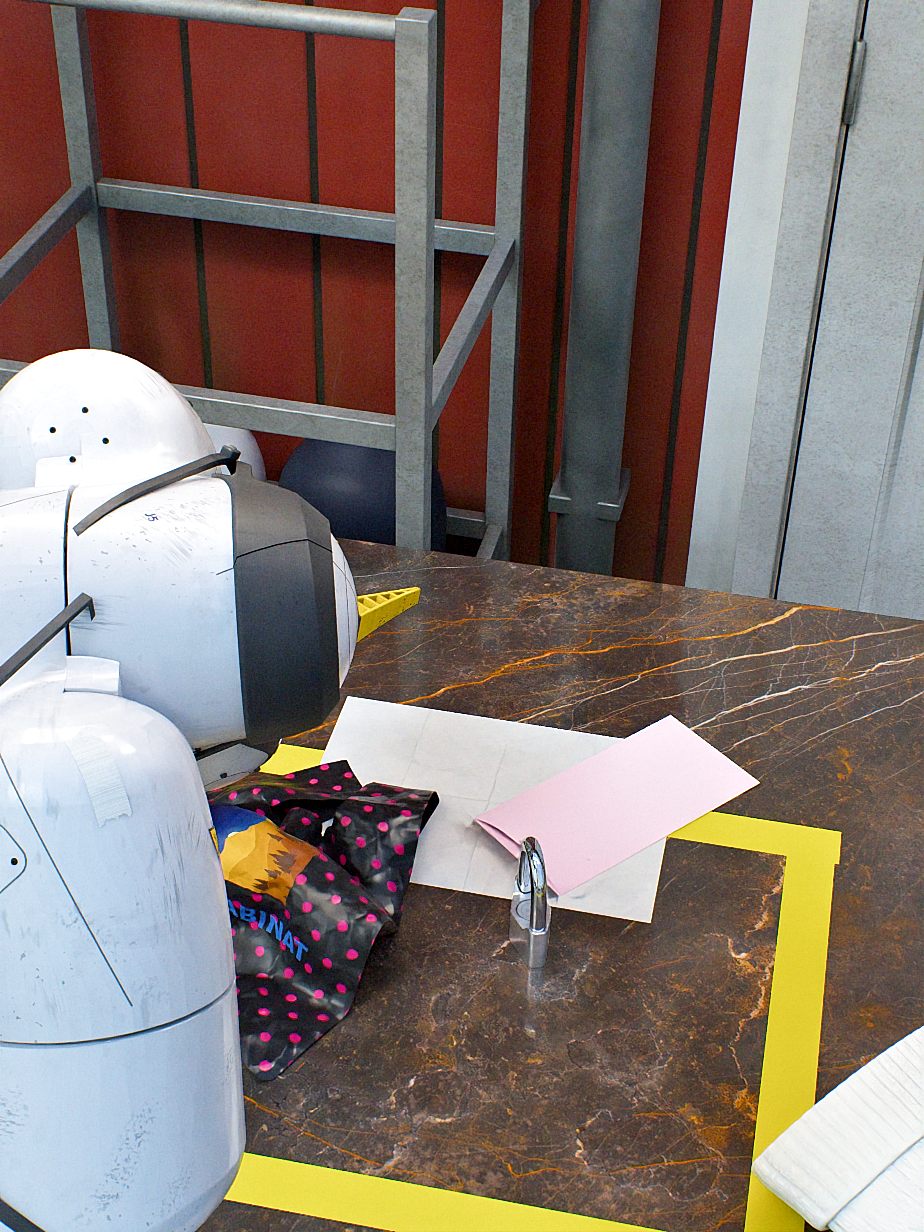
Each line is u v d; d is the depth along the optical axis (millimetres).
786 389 2237
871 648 1722
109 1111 653
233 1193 1239
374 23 1583
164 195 2229
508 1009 1369
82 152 2215
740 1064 1334
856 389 2232
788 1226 1228
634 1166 1263
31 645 685
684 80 2057
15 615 700
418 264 1701
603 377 2196
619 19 1941
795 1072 1329
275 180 2245
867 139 2051
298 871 1371
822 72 2003
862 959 1416
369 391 2391
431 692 1657
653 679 1678
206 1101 677
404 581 1789
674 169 2120
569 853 1492
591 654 1705
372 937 1345
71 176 2238
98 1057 648
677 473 2356
